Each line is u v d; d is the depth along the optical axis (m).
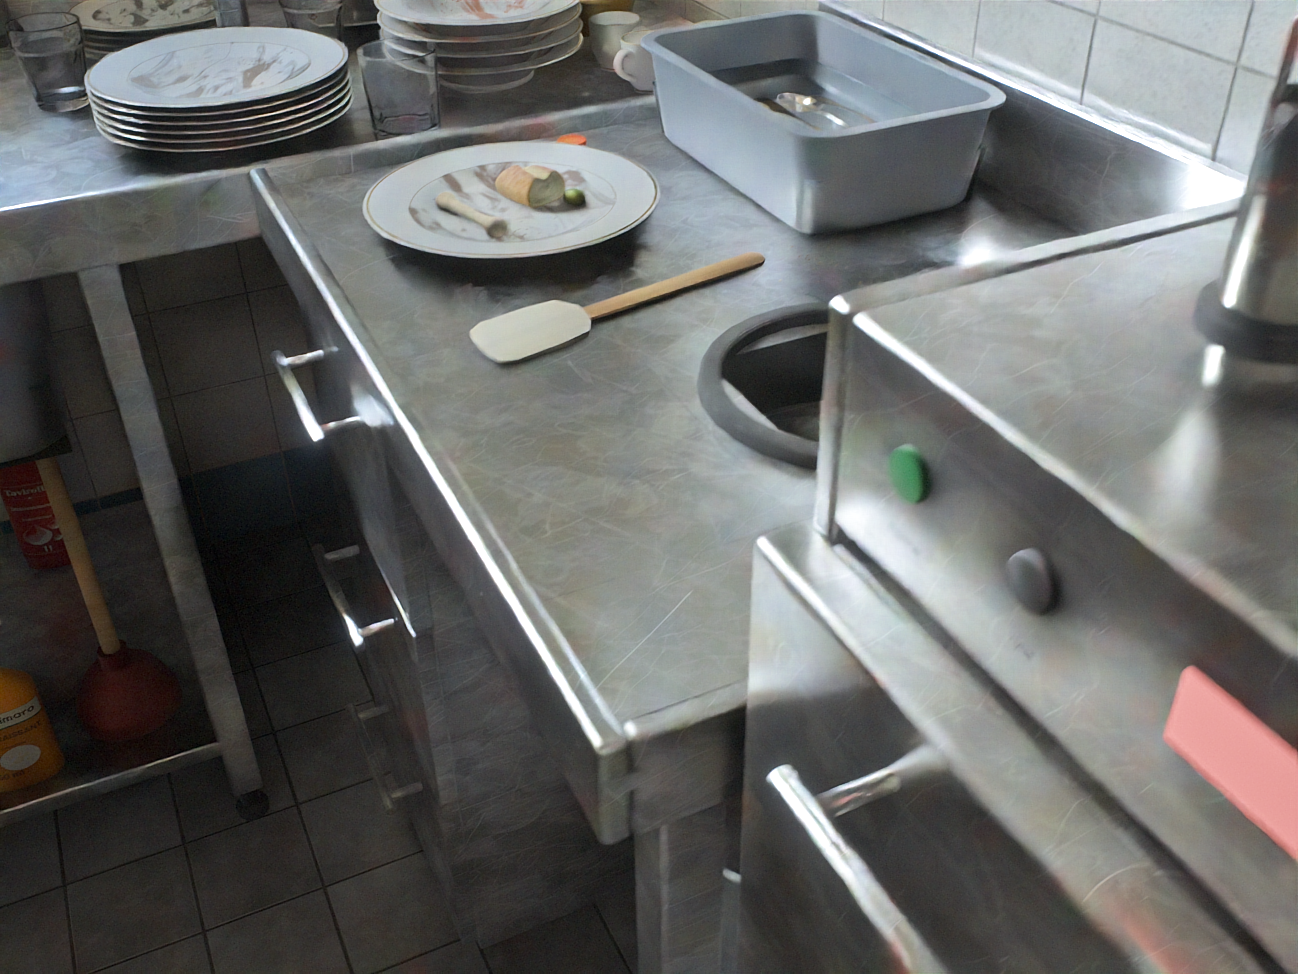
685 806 0.645
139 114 1.261
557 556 0.750
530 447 0.846
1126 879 0.395
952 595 0.470
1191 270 0.506
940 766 0.447
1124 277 0.502
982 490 0.436
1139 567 0.374
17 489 1.826
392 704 1.391
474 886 1.333
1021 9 1.127
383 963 1.531
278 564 2.164
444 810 1.255
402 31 1.391
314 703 1.892
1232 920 0.387
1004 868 0.426
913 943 0.418
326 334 1.024
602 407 0.886
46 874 1.646
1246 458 0.398
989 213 1.146
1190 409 0.422
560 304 0.986
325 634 2.016
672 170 1.243
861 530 0.520
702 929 0.748
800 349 0.989
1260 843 0.358
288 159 1.225
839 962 0.577
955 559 0.462
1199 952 0.373
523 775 1.276
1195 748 0.372
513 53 1.372
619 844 1.403
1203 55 0.965
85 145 1.327
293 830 1.698
